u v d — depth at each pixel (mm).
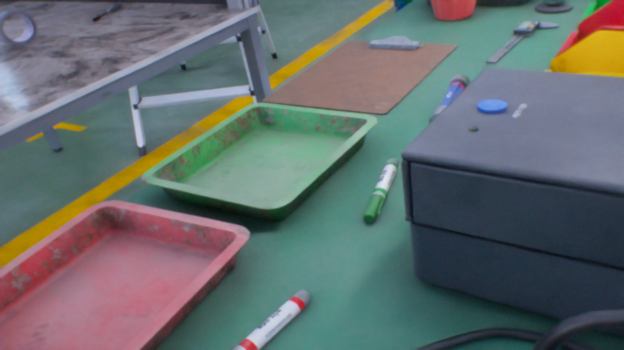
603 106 491
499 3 1301
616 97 502
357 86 1004
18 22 1971
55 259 649
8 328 584
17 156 2810
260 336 511
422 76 1002
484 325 507
